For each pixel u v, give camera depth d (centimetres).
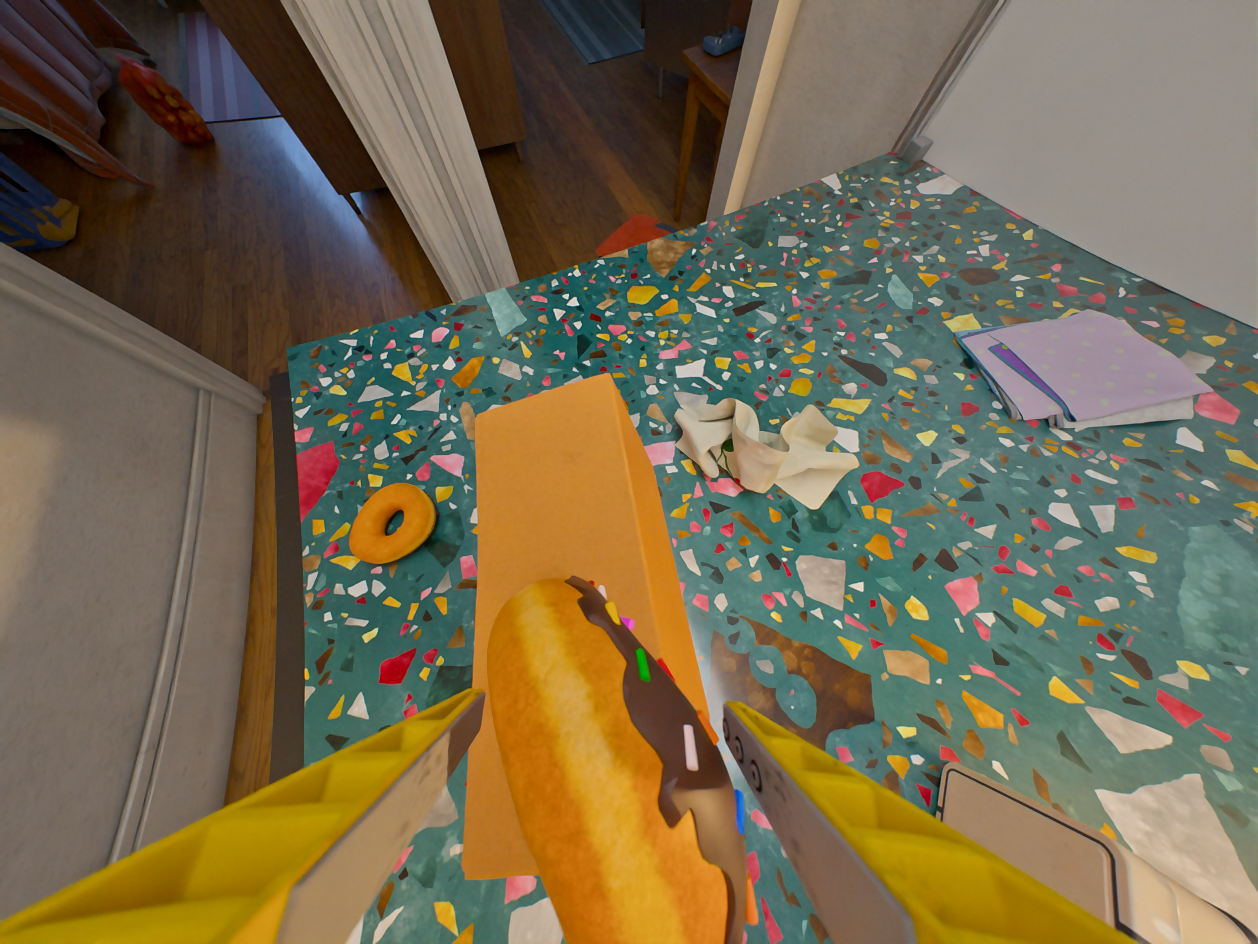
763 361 56.2
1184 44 52.9
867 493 46.3
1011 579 41.6
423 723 7.3
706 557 43.3
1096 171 59.9
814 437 46.1
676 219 191.4
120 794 83.0
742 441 39.4
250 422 141.0
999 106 65.9
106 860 79.6
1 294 97.8
